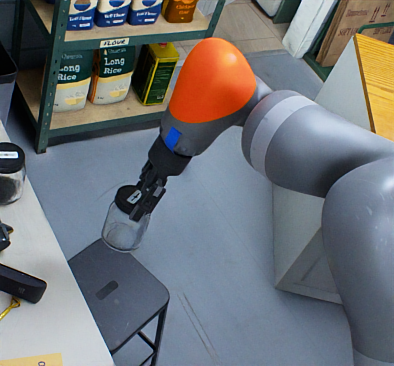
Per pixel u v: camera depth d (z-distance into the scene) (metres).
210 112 0.989
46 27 2.000
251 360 2.047
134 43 2.151
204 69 0.963
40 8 2.057
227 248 2.336
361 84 1.967
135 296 1.515
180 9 2.201
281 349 2.111
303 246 2.091
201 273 2.220
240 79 0.969
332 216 0.721
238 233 2.403
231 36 3.335
